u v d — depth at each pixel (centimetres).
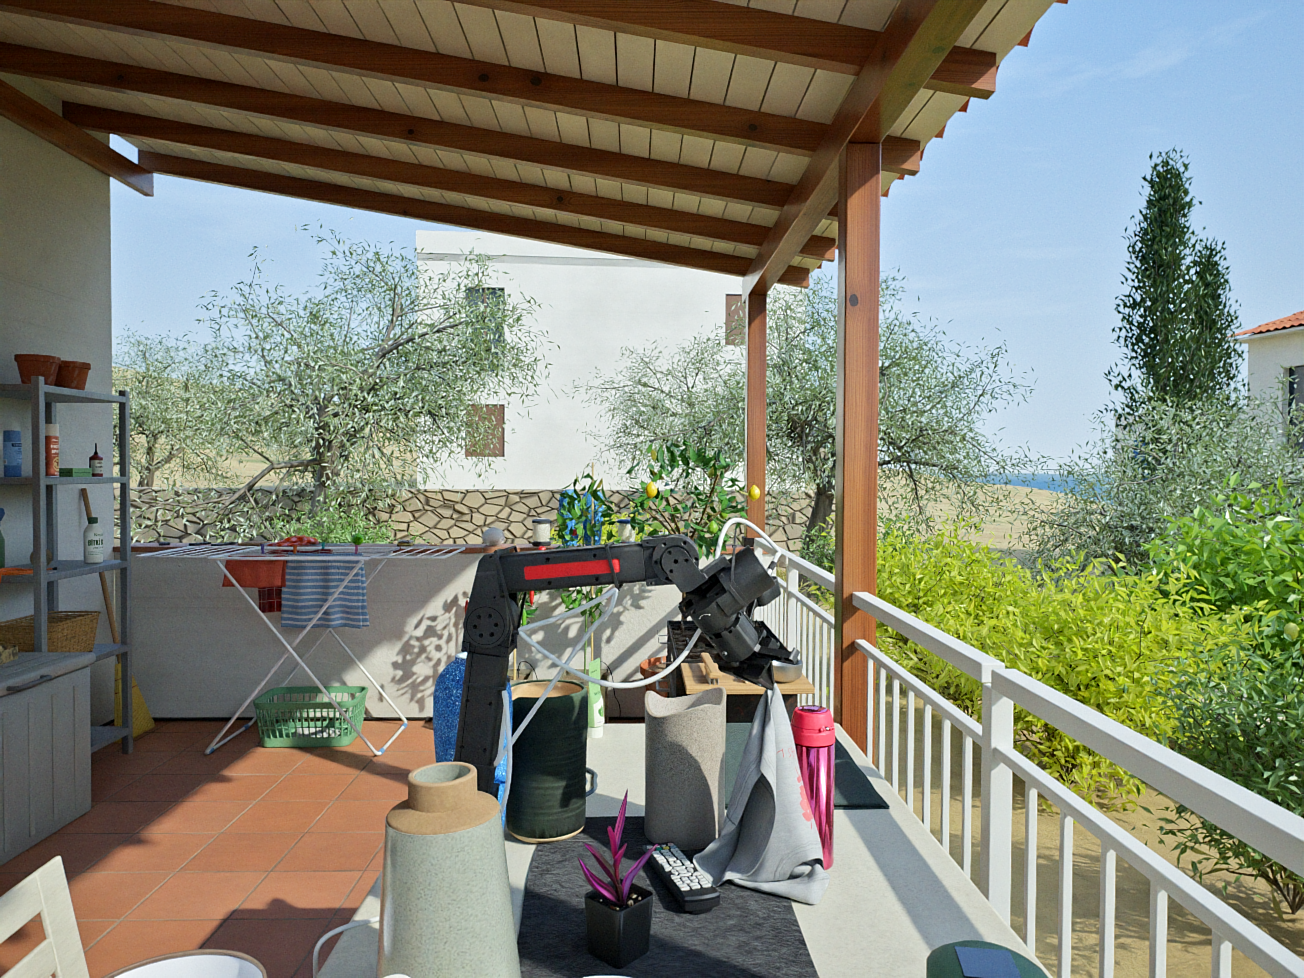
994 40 224.0
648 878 121.9
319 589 398.6
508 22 257.8
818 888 115.7
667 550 108.4
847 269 244.7
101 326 432.8
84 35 321.8
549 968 99.7
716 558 113.7
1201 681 235.4
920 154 314.3
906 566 529.6
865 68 224.2
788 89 270.0
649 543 109.5
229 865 284.0
